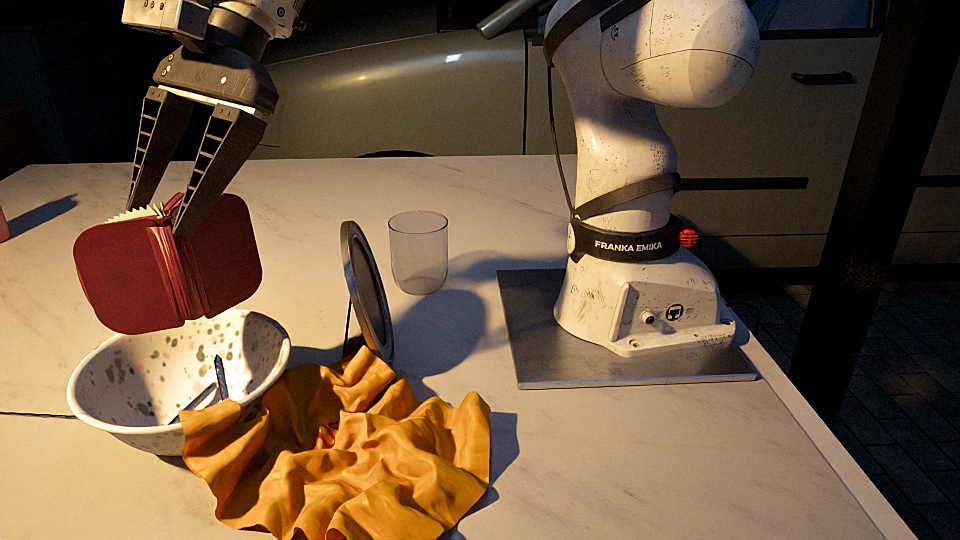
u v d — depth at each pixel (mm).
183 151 3975
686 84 568
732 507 546
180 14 472
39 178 1306
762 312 2255
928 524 1428
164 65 573
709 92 570
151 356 660
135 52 4062
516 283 884
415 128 1809
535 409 661
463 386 695
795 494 558
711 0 552
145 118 582
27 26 2403
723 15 545
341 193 1227
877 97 879
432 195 1218
